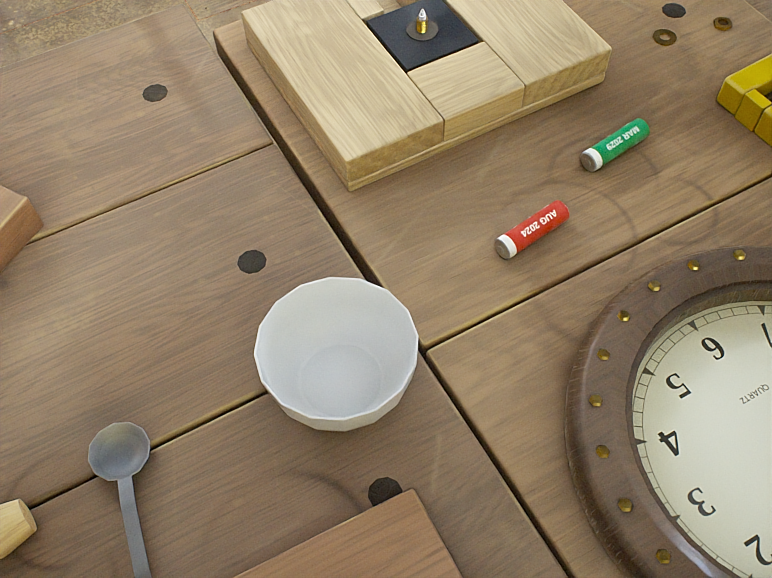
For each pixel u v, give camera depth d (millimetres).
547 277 496
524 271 499
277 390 441
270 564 393
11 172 548
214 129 566
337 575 390
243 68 598
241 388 460
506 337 474
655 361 457
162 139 562
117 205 534
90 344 477
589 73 567
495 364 465
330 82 545
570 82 564
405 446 440
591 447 411
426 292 492
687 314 467
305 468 434
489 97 535
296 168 565
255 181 540
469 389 457
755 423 435
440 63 553
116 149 558
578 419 422
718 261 469
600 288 491
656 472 422
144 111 576
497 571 404
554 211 505
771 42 603
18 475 435
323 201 536
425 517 404
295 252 509
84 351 474
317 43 566
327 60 557
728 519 408
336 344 472
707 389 446
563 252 506
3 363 471
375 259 505
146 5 1870
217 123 569
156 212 528
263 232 518
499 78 544
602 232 513
